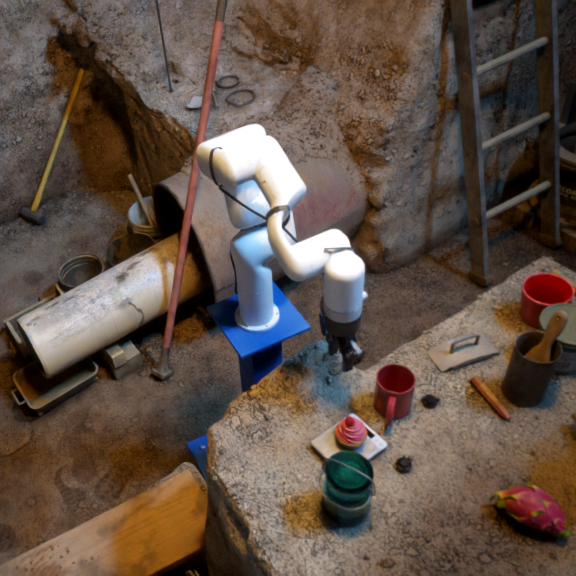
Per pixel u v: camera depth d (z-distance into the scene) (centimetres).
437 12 237.2
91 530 197.8
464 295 282.3
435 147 270.3
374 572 123.9
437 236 301.2
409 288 292.4
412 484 135.8
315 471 143.1
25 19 356.2
